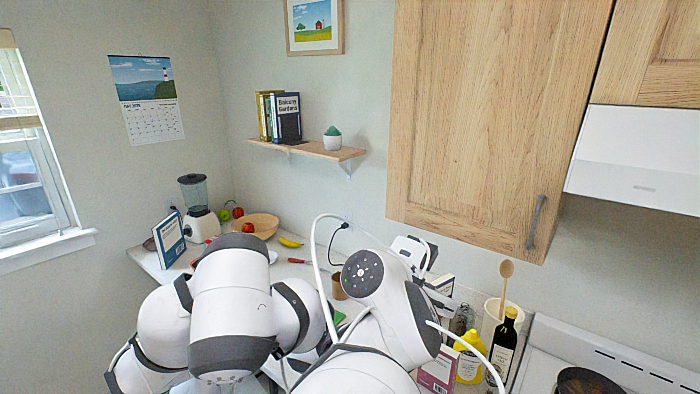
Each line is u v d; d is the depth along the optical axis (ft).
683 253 2.793
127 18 4.936
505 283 3.659
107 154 5.134
